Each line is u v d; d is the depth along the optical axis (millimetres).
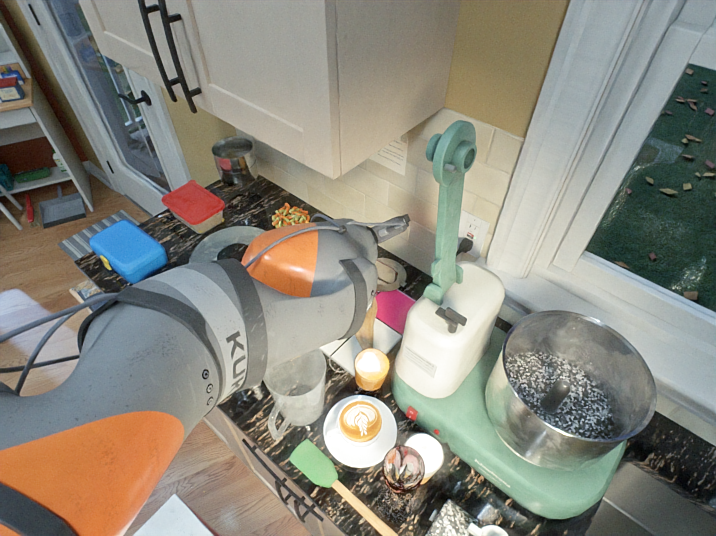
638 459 908
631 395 762
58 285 2392
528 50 721
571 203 856
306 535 1613
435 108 866
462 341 765
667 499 922
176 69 786
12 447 242
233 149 1437
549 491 772
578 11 627
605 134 742
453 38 788
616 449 821
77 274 2445
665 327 887
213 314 380
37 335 2179
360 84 653
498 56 759
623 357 775
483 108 834
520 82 760
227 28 691
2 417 254
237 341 392
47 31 2123
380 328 1114
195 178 1957
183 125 1729
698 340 867
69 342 2153
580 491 772
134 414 291
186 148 1836
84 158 2996
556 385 771
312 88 629
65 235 2651
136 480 282
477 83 813
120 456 272
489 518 833
